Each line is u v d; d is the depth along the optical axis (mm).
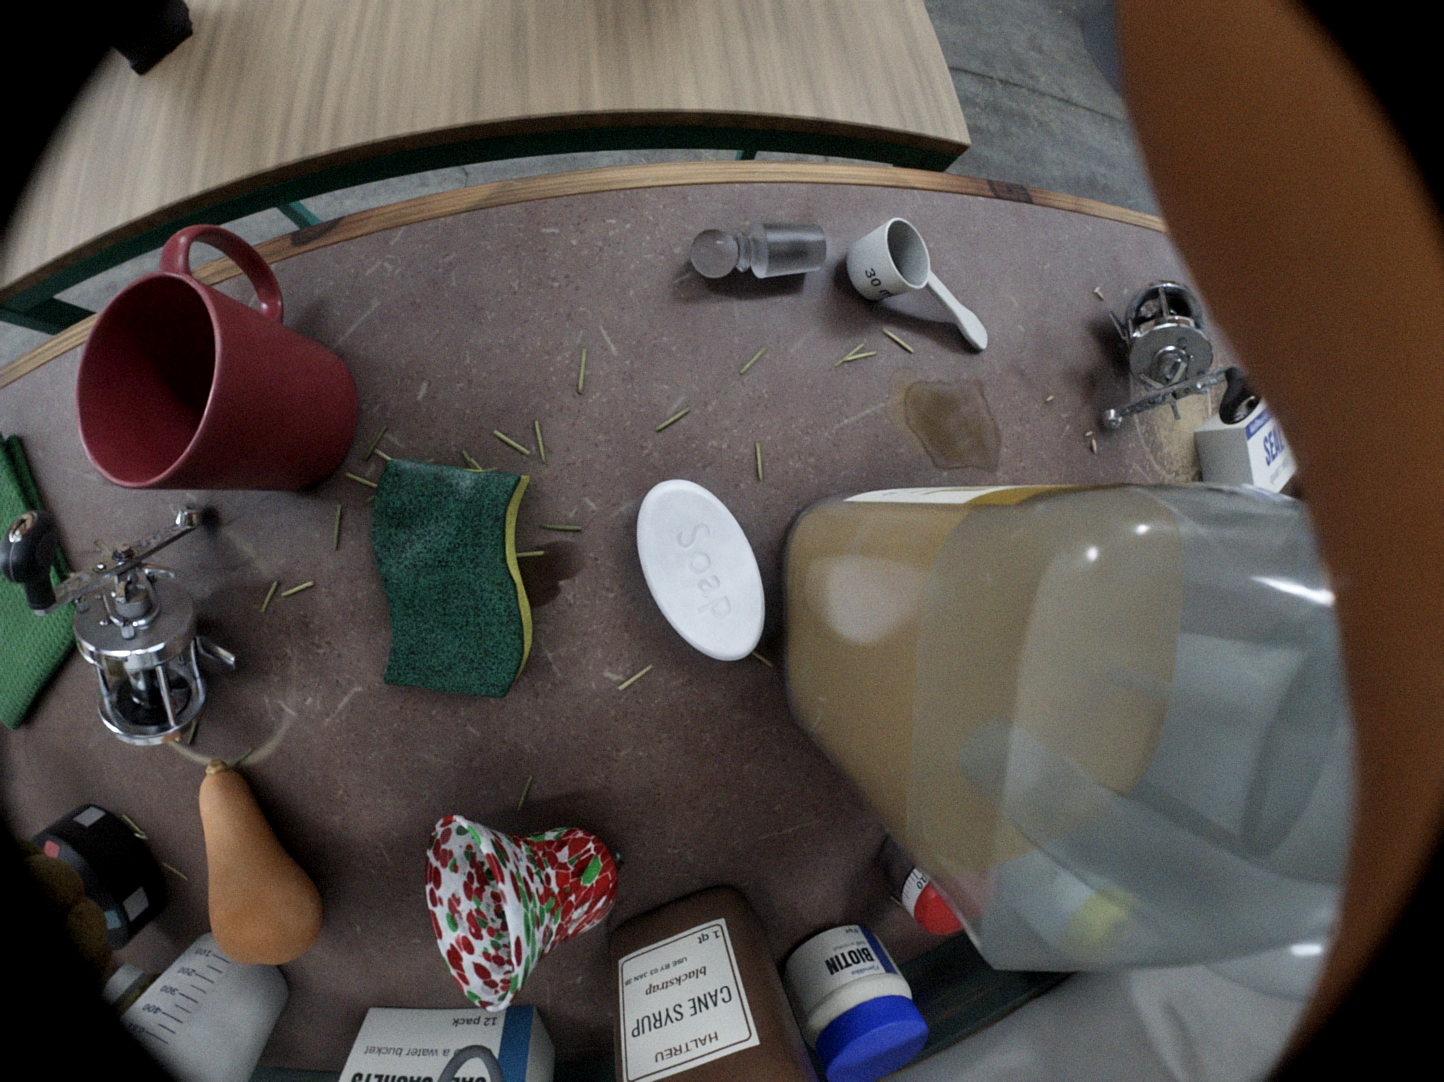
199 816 189
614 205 226
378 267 202
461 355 216
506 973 166
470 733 227
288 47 176
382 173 230
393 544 190
